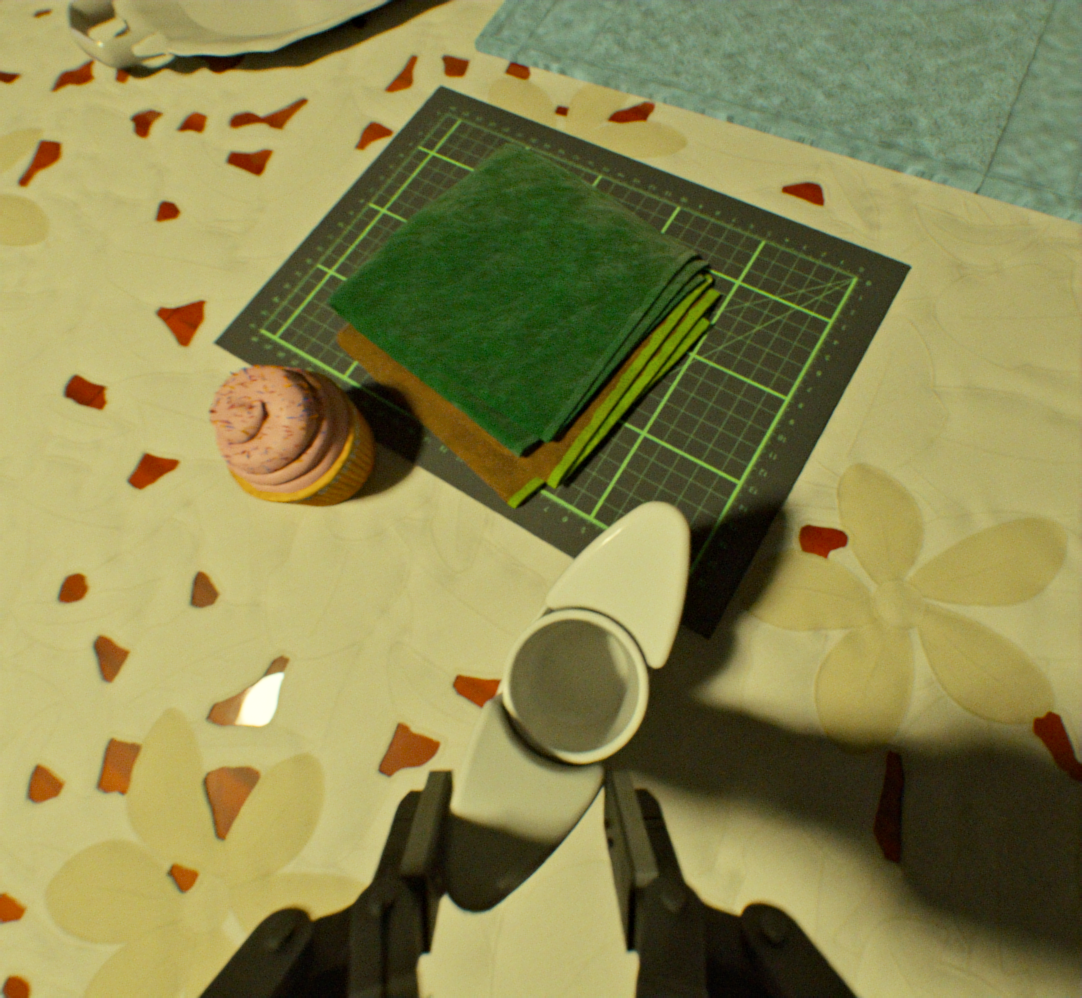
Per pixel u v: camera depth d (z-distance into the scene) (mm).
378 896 103
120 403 270
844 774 193
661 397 242
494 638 219
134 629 233
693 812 194
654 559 140
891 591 211
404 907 102
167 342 279
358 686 218
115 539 247
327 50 338
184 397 268
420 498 240
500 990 183
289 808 206
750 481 226
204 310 283
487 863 124
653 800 138
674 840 192
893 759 194
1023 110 271
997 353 237
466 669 216
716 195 273
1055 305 241
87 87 347
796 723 200
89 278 297
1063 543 211
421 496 240
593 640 203
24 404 275
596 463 235
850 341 242
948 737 194
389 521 238
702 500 226
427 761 208
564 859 193
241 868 201
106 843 208
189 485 252
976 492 219
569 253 250
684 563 138
